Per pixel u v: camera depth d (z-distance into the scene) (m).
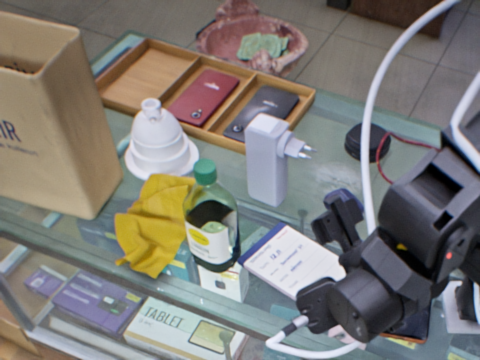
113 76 0.989
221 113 0.931
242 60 2.429
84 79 0.700
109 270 0.776
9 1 2.839
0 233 0.810
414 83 2.690
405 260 0.469
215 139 0.906
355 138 0.902
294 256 0.788
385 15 2.930
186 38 2.766
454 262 0.458
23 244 0.809
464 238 0.432
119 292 1.147
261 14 2.935
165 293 0.761
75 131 0.712
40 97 0.637
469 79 2.738
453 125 0.417
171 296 0.759
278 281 0.762
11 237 0.806
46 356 1.211
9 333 1.370
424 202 0.420
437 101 2.622
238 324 0.743
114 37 2.729
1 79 0.630
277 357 1.062
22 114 0.668
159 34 2.769
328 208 0.839
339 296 0.474
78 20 2.788
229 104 0.946
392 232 0.449
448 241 0.424
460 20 3.037
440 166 0.421
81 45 0.674
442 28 2.980
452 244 0.425
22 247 1.005
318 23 2.924
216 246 0.720
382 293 0.467
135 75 1.001
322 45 2.817
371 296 0.464
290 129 0.935
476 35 2.964
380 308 0.467
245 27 2.462
